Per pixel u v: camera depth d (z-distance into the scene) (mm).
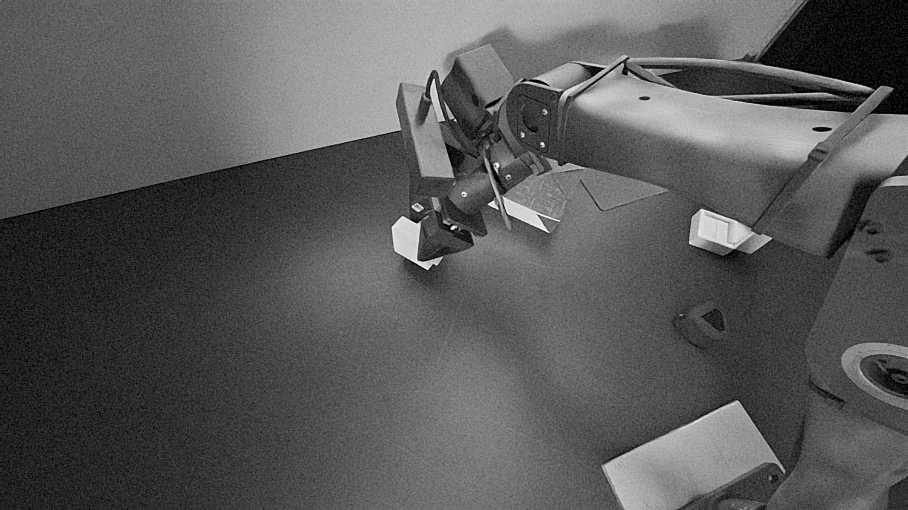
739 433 431
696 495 397
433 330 488
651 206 612
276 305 495
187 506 380
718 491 392
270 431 419
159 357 454
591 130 227
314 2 446
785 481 255
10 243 523
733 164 167
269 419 425
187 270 515
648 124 197
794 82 178
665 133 190
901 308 134
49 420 413
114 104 463
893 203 121
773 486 396
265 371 452
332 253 539
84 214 553
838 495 213
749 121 176
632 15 632
